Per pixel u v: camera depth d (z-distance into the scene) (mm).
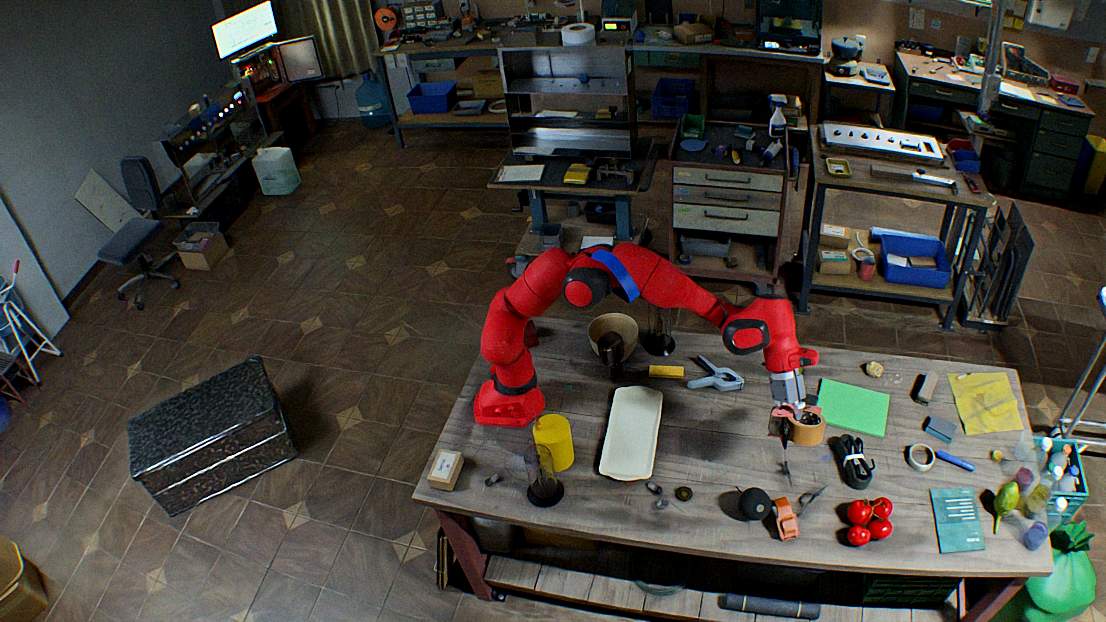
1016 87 3610
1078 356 2855
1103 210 3798
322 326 3659
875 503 1629
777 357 1534
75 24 3720
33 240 3760
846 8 4034
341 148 5329
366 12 4905
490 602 2391
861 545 1566
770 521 1693
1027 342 2987
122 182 4616
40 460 3071
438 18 4808
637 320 3425
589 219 3701
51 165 3813
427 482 1905
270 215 4668
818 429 1517
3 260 3418
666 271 1553
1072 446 2028
